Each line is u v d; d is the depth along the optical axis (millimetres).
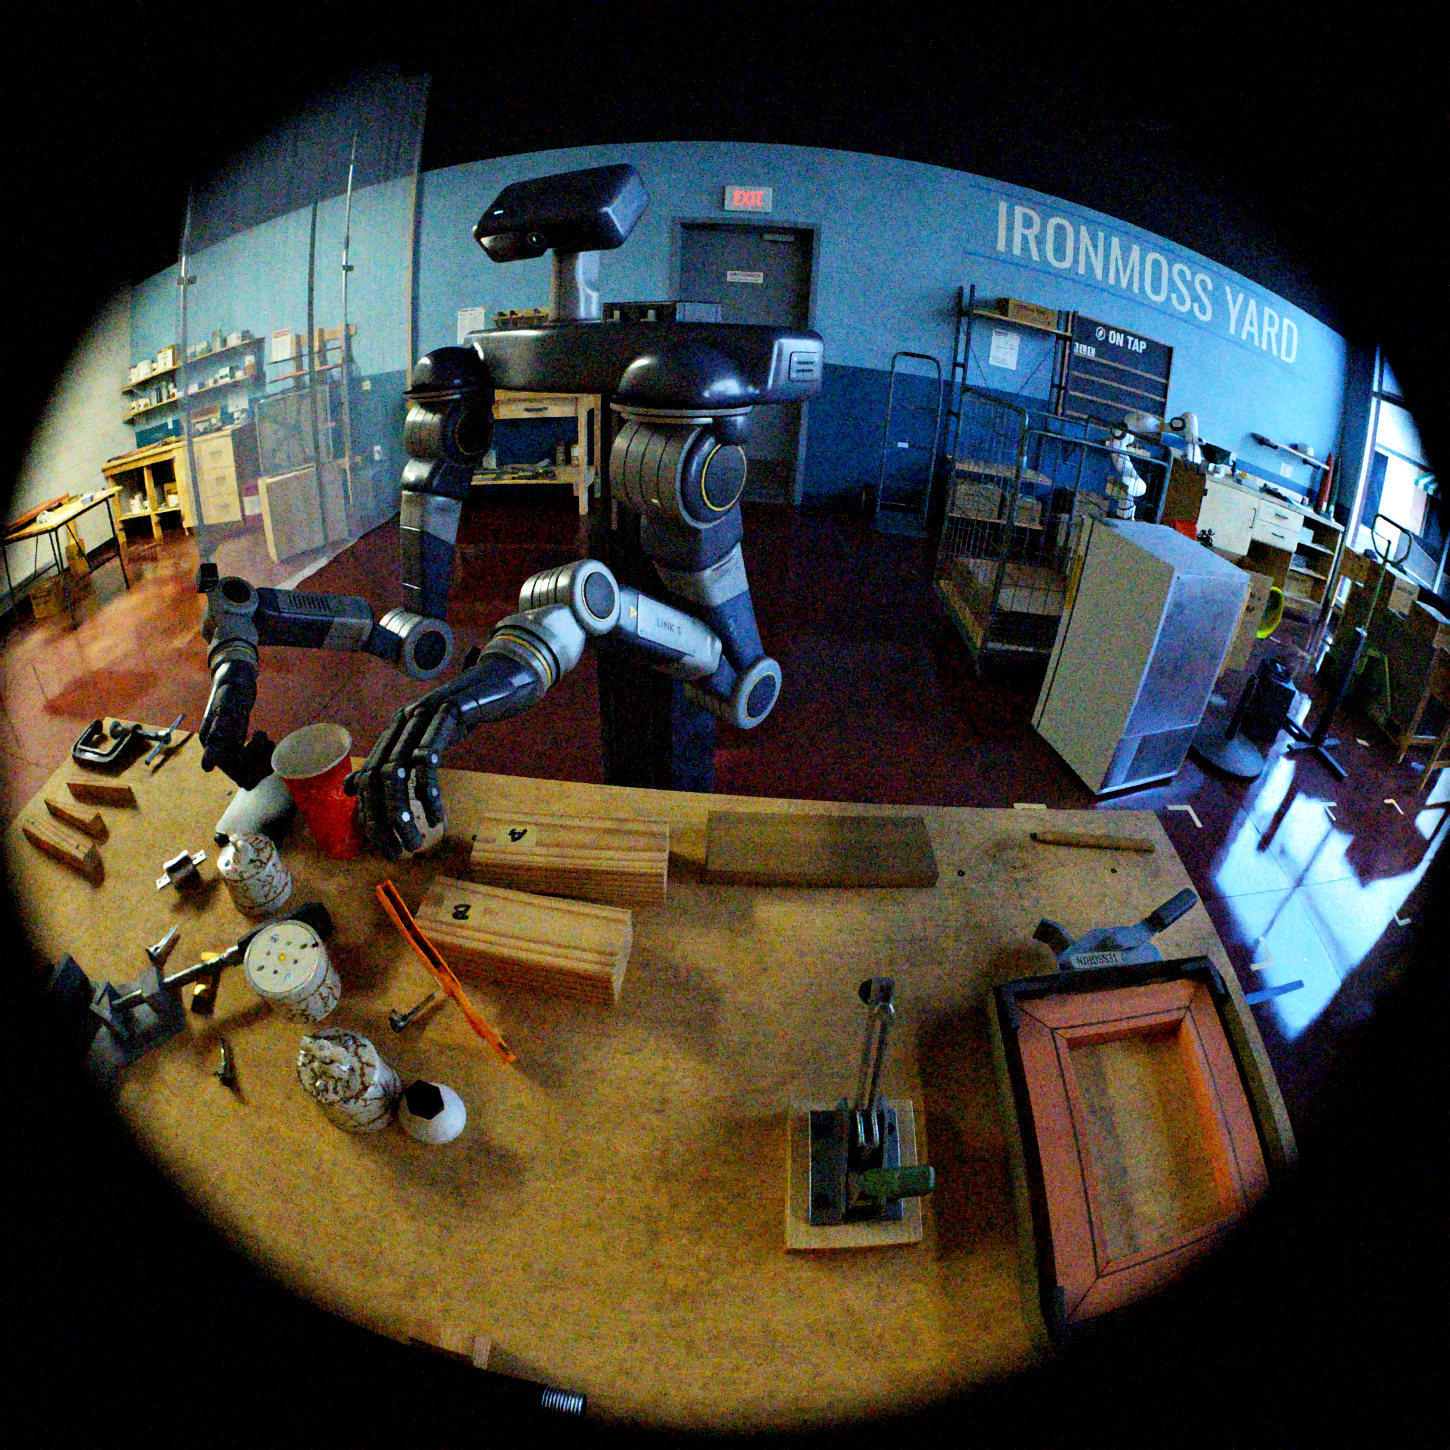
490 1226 289
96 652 2618
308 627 701
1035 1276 239
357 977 436
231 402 4331
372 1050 346
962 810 651
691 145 3379
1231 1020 386
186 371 2011
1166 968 446
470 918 460
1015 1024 404
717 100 3160
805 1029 440
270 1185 266
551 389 654
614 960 442
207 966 378
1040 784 2140
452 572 3483
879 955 498
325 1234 250
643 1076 401
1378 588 2419
